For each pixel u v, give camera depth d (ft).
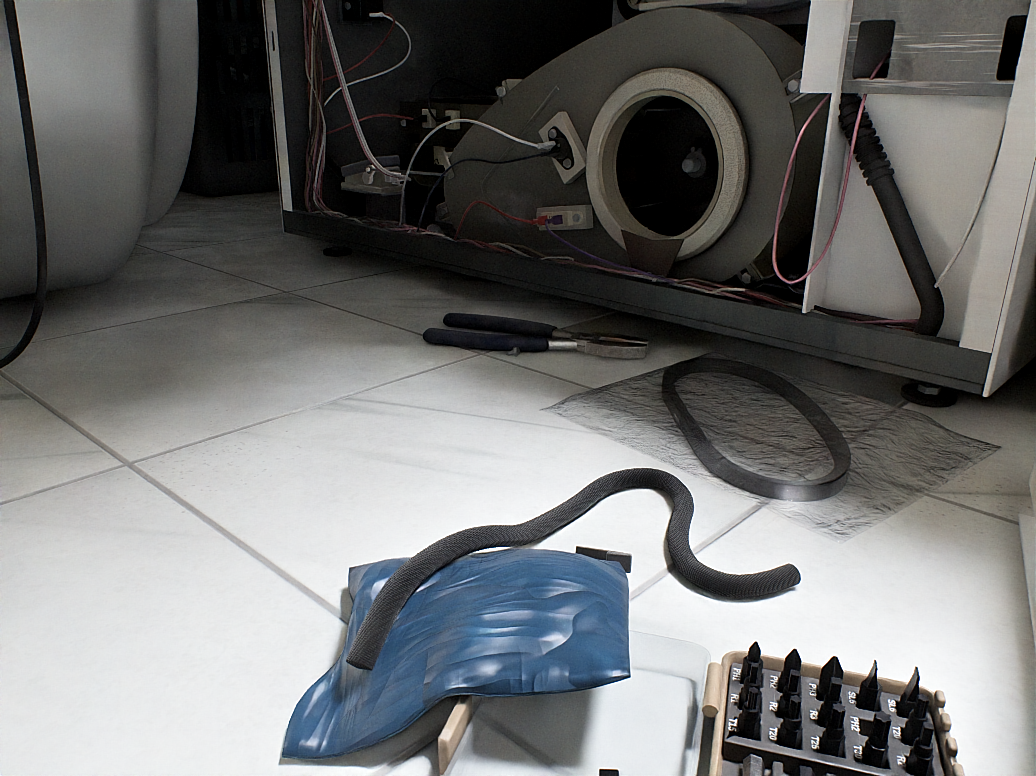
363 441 1.800
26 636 1.173
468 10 4.014
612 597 1.085
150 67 2.168
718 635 1.187
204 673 1.104
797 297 2.516
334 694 1.030
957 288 1.913
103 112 2.148
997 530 1.467
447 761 0.905
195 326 2.598
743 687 0.997
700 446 1.715
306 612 1.230
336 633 1.185
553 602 1.034
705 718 1.034
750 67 2.155
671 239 2.388
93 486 1.597
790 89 2.084
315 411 1.957
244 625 1.200
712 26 2.197
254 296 2.948
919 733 0.939
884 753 0.912
